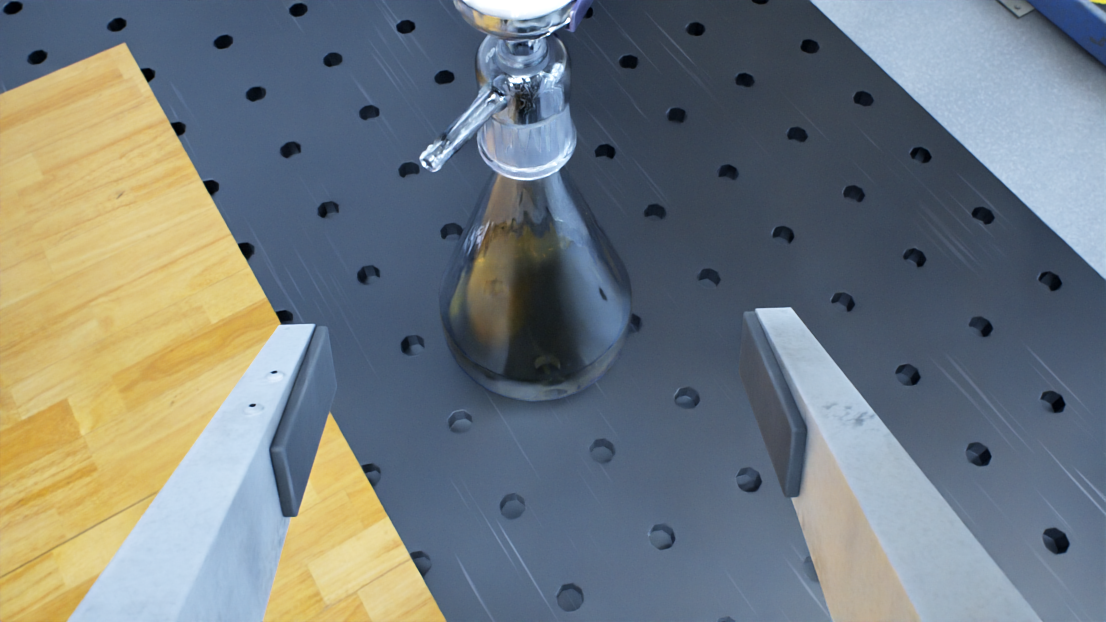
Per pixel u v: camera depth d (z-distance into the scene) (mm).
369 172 539
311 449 138
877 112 561
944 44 1770
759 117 559
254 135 552
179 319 492
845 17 1804
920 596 92
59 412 467
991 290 502
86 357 482
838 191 533
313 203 529
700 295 500
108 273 506
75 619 91
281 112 561
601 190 533
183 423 464
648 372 479
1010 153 1646
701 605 423
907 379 490
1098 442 461
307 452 135
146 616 91
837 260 511
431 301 499
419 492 449
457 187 534
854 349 485
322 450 458
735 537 438
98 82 571
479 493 448
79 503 445
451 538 438
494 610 422
